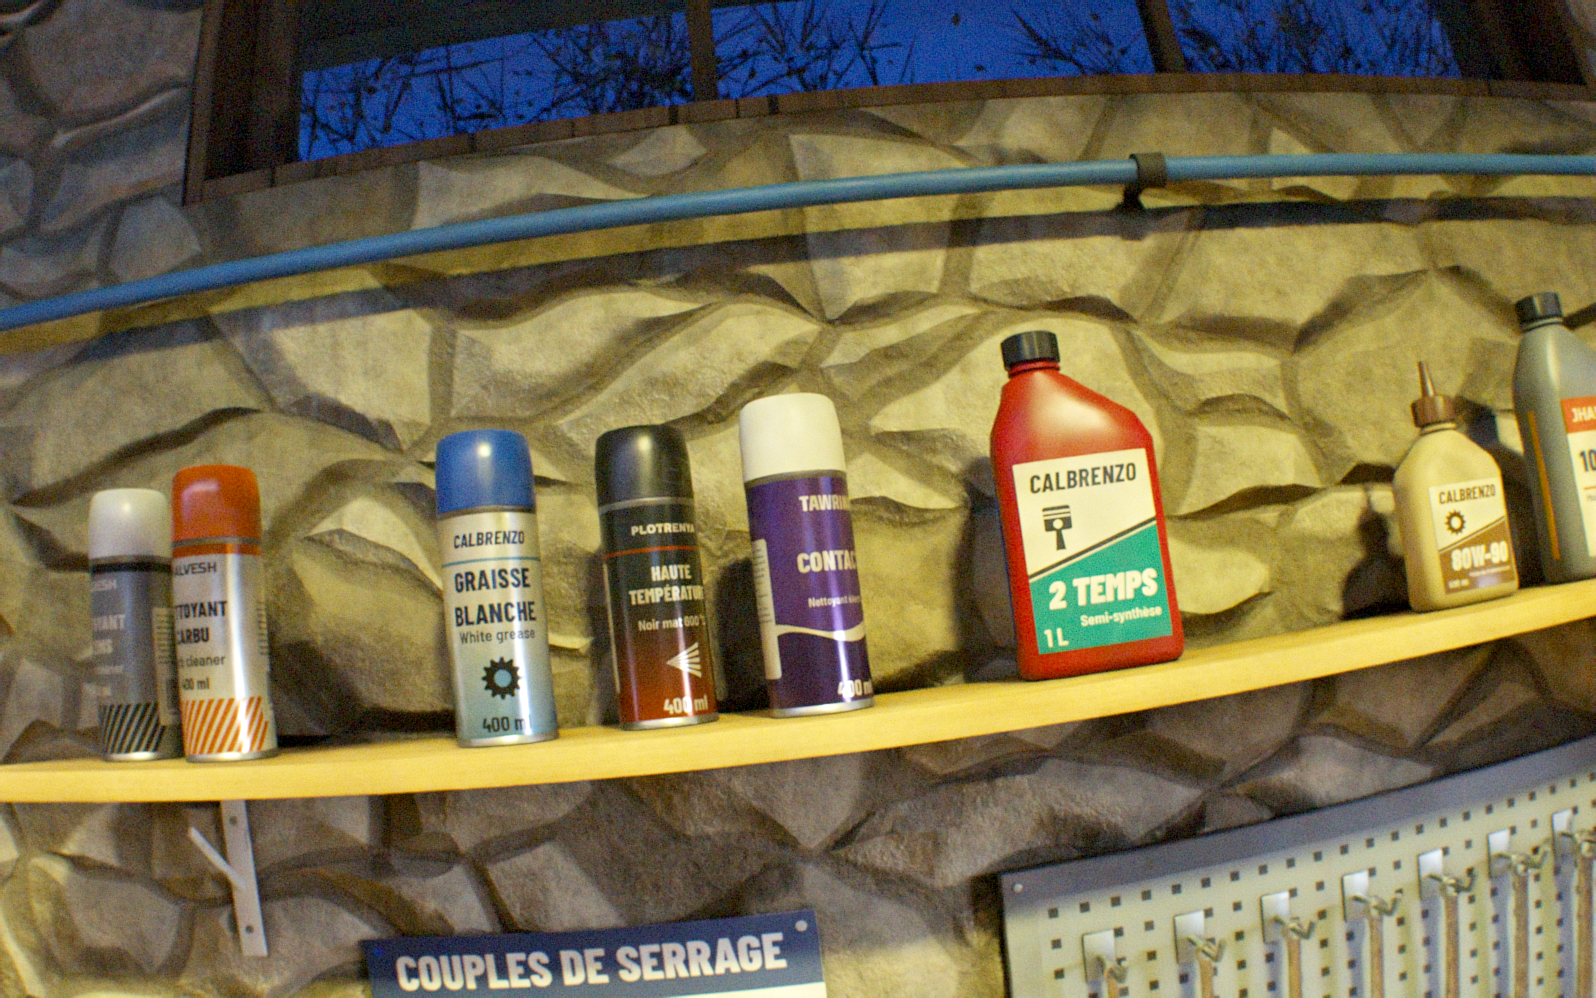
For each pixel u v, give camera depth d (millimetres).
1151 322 881
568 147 889
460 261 869
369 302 860
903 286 878
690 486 731
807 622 655
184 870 773
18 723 785
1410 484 734
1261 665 612
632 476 706
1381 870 789
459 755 588
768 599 668
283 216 871
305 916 773
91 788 571
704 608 720
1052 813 810
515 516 670
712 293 871
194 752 627
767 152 894
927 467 853
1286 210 905
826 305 873
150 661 684
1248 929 778
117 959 755
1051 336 742
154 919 764
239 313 855
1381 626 672
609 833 796
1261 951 775
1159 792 815
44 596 806
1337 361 882
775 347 865
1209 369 876
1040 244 889
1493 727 832
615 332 863
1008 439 722
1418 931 780
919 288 878
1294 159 852
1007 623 835
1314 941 777
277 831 784
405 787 583
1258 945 776
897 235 885
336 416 843
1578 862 759
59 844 769
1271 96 925
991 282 881
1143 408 868
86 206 868
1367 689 834
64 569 811
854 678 657
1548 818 799
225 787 577
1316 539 855
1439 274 901
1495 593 711
